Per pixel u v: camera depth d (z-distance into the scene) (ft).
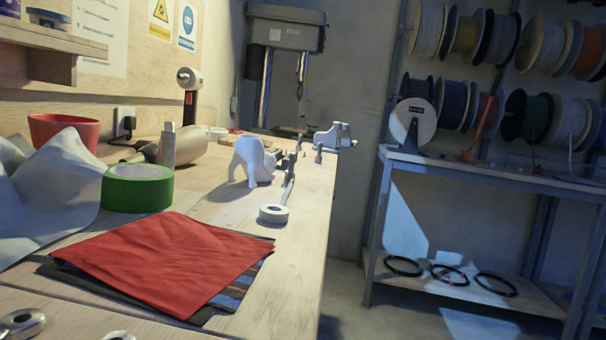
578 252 8.212
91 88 2.881
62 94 2.681
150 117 3.834
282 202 2.063
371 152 8.428
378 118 8.286
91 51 2.211
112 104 3.280
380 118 8.281
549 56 6.792
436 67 7.961
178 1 4.089
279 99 8.497
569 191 6.171
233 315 1.011
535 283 8.141
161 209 1.688
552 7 7.504
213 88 5.736
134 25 3.332
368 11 7.952
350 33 8.070
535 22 6.932
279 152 3.585
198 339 0.892
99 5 2.841
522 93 7.043
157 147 2.394
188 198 1.937
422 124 6.539
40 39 1.836
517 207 8.220
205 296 1.053
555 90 7.743
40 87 2.397
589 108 6.758
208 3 5.088
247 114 8.020
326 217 2.048
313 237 1.706
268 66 6.980
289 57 8.316
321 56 8.225
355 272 8.389
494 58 7.014
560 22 6.941
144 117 3.717
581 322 6.575
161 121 4.081
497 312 7.594
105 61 3.001
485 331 6.793
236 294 1.103
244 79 7.403
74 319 0.889
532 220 8.224
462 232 8.461
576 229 8.138
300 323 1.025
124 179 1.554
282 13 6.581
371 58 8.099
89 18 2.753
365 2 7.930
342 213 8.744
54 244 1.211
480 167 6.334
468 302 7.827
